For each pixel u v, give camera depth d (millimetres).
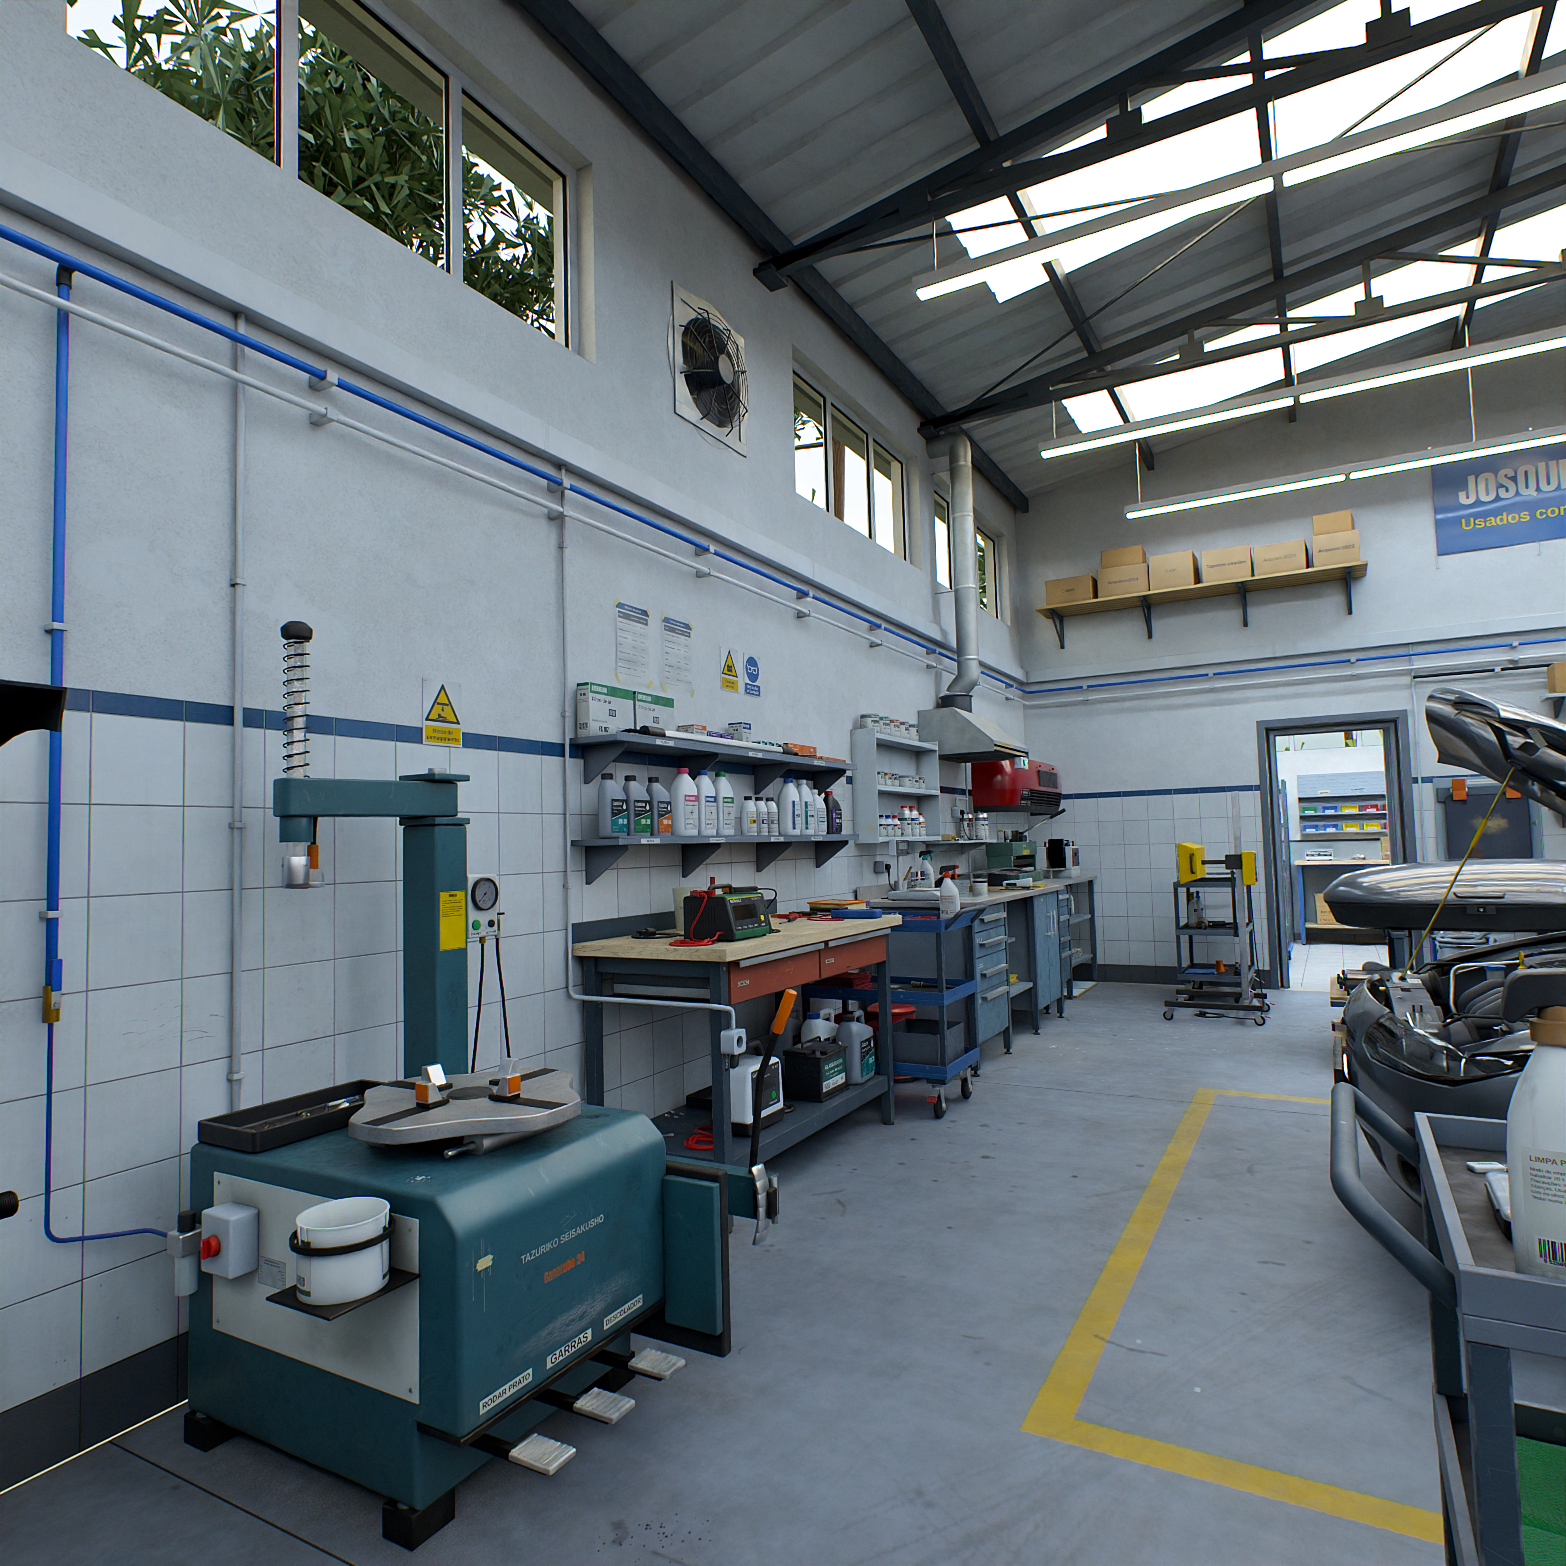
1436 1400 1150
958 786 7101
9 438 2034
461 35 3212
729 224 4664
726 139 4253
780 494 4966
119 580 2206
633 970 3339
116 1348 2118
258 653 2485
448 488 3060
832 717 5351
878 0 3704
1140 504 7592
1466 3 4183
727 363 4411
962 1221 3166
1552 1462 1067
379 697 2796
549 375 3497
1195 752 8009
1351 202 5343
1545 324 6984
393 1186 1815
